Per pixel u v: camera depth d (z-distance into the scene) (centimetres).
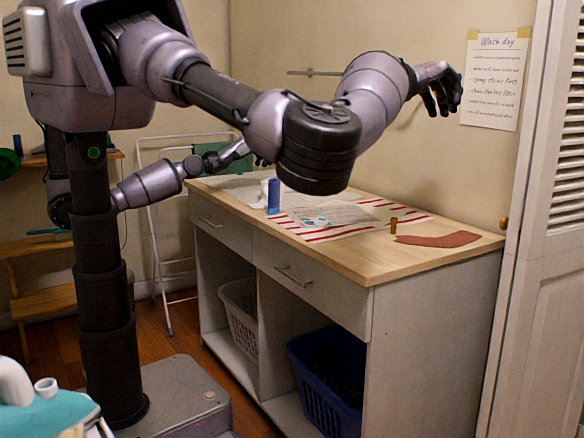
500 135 144.5
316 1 209.2
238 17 270.5
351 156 71.2
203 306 241.3
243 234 179.5
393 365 134.8
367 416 134.7
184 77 85.3
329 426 182.0
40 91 123.5
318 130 67.2
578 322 128.7
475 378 159.0
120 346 144.6
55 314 271.0
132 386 151.1
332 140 67.7
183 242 302.3
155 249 256.6
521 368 121.8
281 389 199.0
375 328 126.8
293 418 186.8
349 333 202.2
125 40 90.8
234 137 297.7
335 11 199.6
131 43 89.6
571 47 98.5
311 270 143.5
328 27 205.1
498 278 152.8
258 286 180.1
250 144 77.1
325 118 69.2
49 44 108.1
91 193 132.2
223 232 195.2
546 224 110.4
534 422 132.5
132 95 112.3
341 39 199.2
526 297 114.4
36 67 107.7
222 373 224.5
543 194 107.0
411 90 115.1
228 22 281.0
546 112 101.6
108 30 93.5
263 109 73.9
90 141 127.0
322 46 210.6
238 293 242.2
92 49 90.2
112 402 148.1
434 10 157.6
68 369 226.4
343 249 137.6
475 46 146.5
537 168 105.3
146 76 88.9
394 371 135.7
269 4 241.4
